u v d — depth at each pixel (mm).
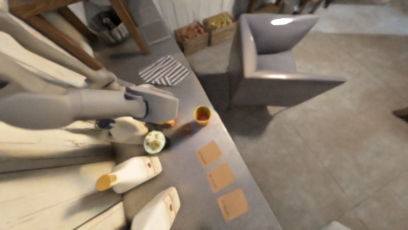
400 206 1031
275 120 1333
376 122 1289
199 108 476
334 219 1015
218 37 1660
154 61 706
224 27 1557
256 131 1297
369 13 1888
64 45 513
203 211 445
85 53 588
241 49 781
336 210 1036
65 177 327
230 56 1137
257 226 425
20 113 144
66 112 173
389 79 1466
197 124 563
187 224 433
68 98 174
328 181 1113
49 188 287
